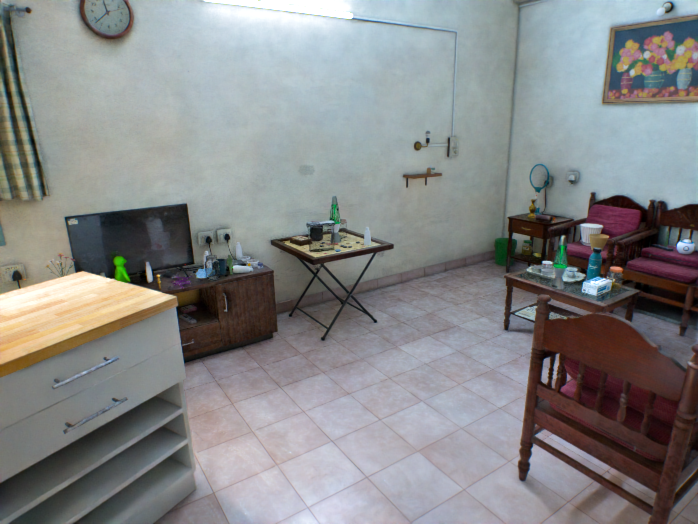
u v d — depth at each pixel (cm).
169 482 186.2
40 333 140.7
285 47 337.8
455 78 435.0
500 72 468.2
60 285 184.4
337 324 365.5
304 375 291.9
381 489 199.0
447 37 419.4
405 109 412.4
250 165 344.7
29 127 261.5
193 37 301.6
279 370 298.3
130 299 167.9
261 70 332.1
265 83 336.1
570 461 178.8
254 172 347.8
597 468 207.5
